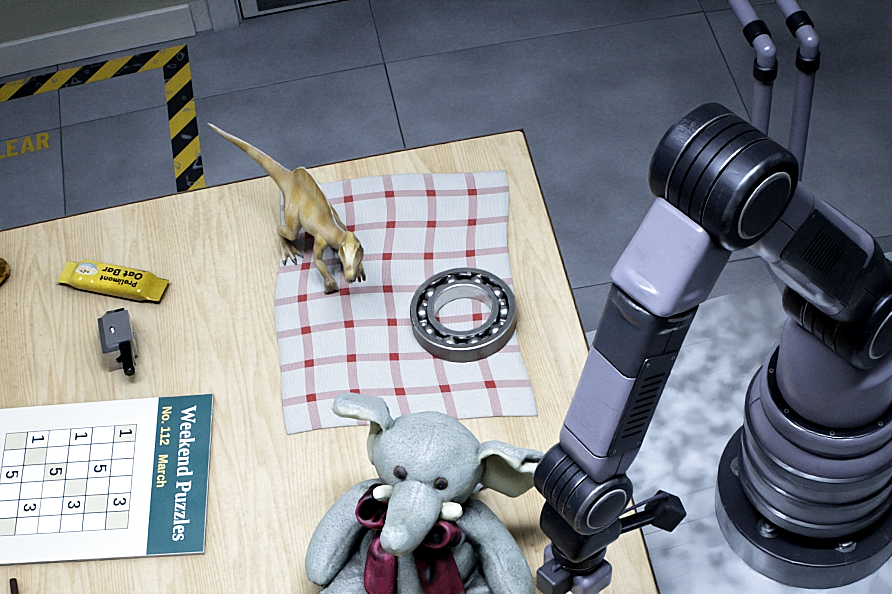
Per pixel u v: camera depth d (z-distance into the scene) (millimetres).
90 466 1709
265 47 3068
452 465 1467
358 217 1854
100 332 1764
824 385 1509
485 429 1698
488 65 2994
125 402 1746
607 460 1272
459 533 1506
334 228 1728
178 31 3084
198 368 1767
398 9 3092
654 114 2901
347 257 1685
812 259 1269
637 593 1590
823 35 2978
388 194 1867
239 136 2953
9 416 1751
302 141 2933
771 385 1572
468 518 1531
